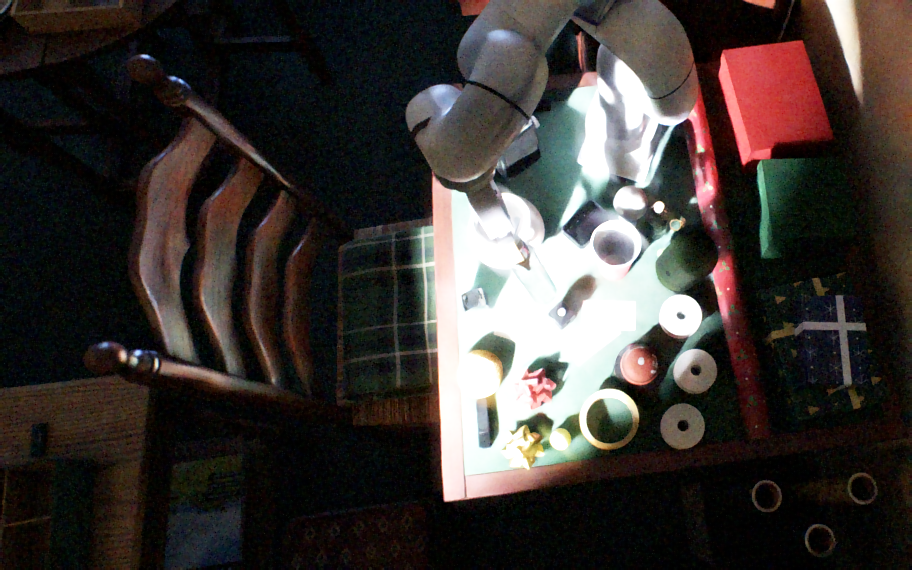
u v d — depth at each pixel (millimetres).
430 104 695
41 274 1774
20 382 1677
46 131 1727
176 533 1365
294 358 1121
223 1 1904
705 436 1041
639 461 1023
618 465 1019
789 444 1043
